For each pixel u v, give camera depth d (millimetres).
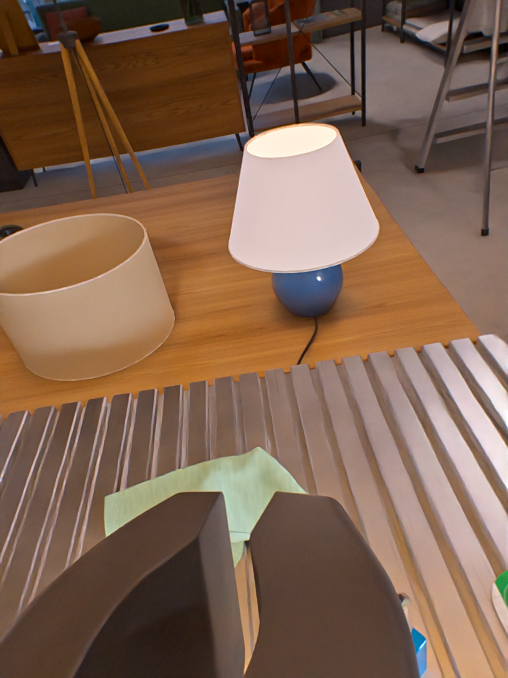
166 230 1453
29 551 506
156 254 1350
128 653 106
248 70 4734
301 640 90
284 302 1006
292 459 536
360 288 1085
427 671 383
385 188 3105
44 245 1118
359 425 573
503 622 397
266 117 4084
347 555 112
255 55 4681
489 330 1997
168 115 3798
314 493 515
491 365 614
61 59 3559
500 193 2815
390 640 90
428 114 3919
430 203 2865
